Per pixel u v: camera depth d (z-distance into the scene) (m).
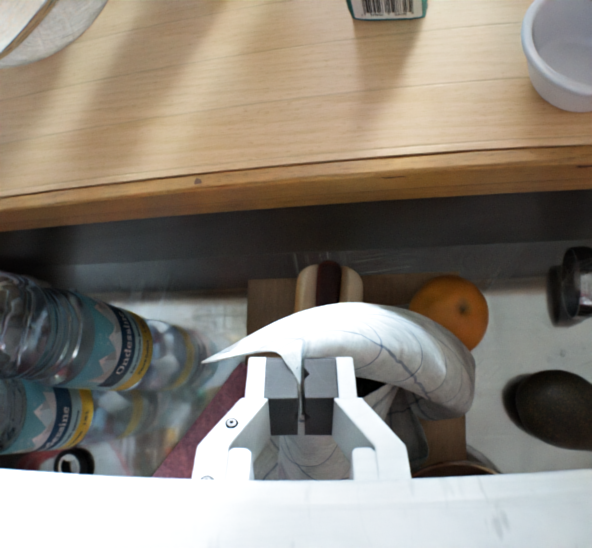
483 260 0.490
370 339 0.199
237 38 0.364
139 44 0.386
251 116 0.344
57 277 0.604
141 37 0.387
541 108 0.298
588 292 0.405
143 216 0.392
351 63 0.336
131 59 0.384
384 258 0.515
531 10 0.271
